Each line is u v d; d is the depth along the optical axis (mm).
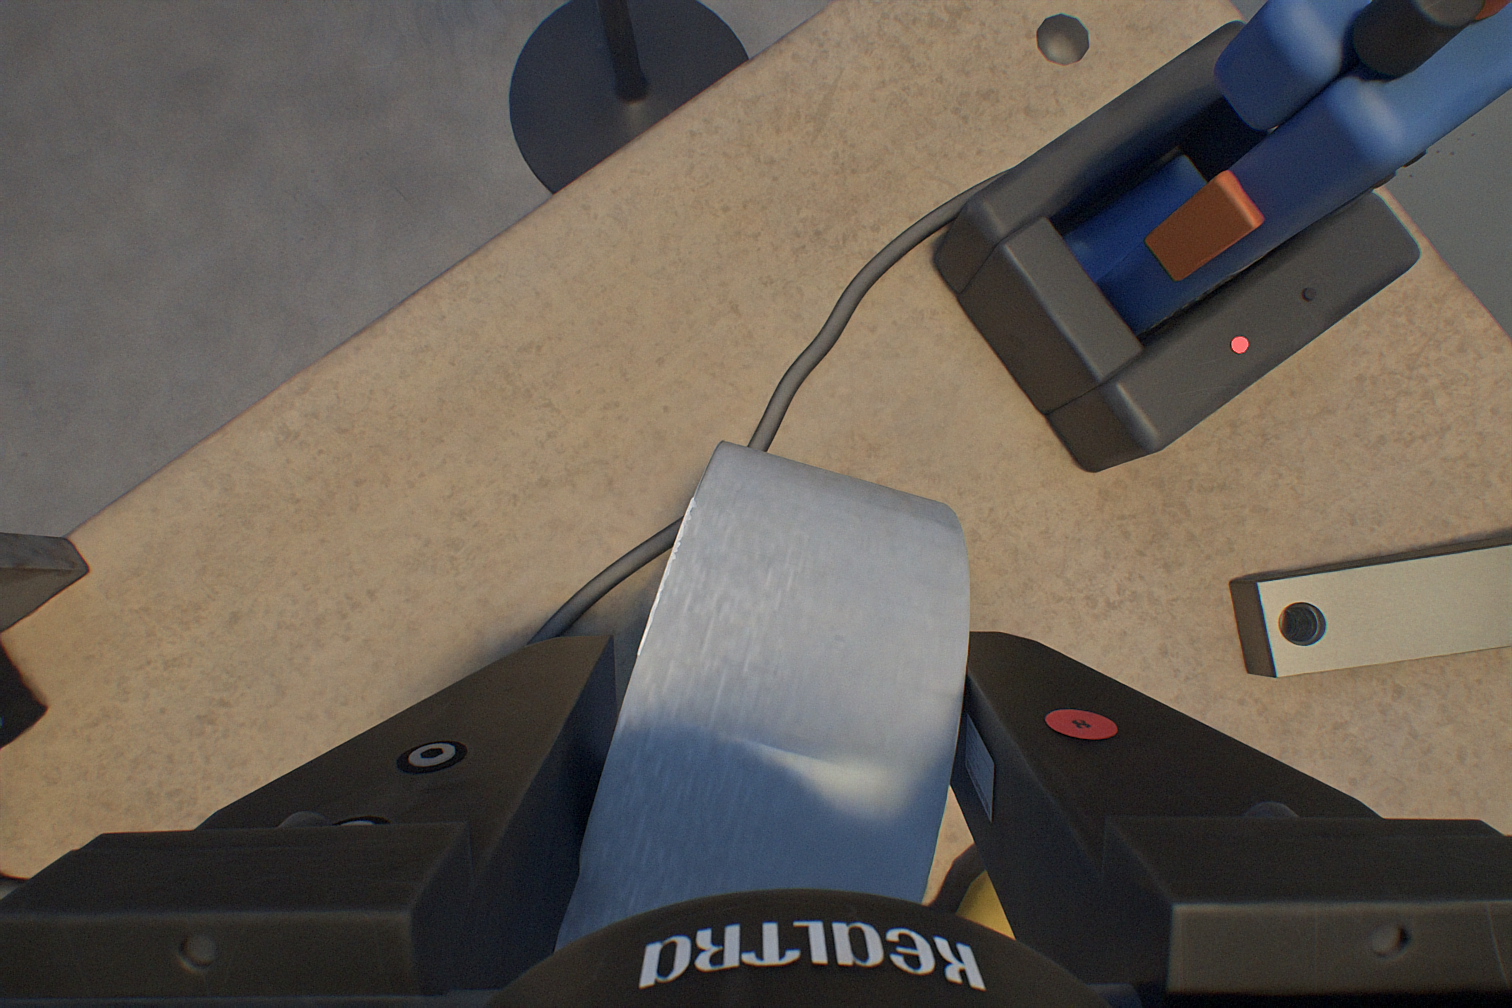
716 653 125
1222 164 241
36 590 228
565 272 253
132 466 1029
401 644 240
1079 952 83
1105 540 251
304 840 74
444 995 71
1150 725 109
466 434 247
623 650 242
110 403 1035
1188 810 89
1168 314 210
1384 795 247
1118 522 251
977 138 261
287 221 1065
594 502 246
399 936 64
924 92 262
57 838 232
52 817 232
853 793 121
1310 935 64
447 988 71
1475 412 259
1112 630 248
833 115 260
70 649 237
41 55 1074
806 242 256
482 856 82
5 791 233
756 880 120
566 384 249
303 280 1059
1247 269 230
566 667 133
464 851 76
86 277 1049
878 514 152
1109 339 213
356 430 246
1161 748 103
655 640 125
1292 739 247
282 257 1060
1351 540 254
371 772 100
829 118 260
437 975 69
